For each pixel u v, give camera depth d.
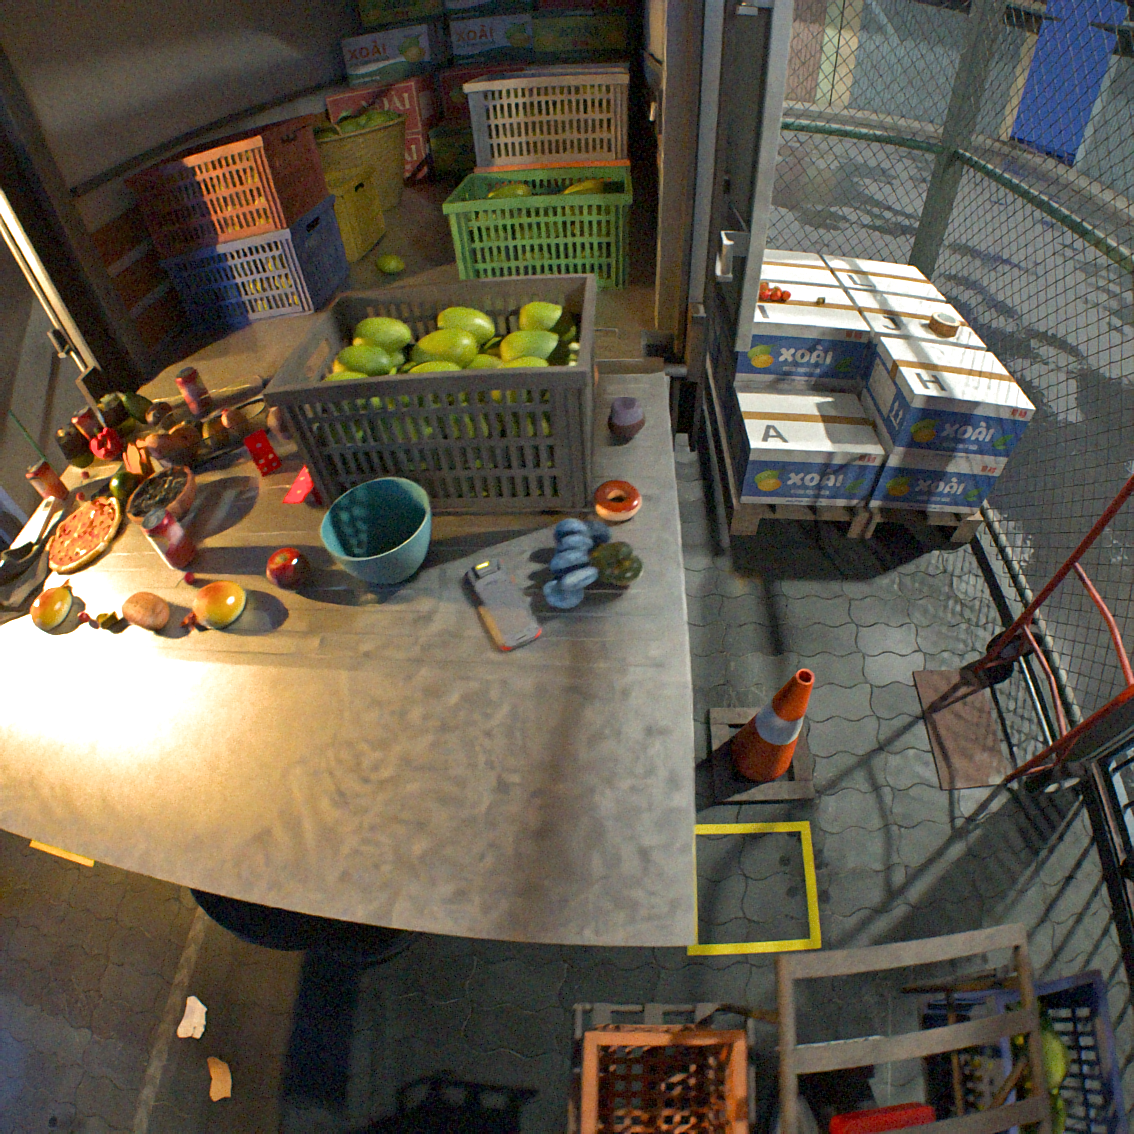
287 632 0.894
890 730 1.580
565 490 0.979
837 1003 1.150
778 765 1.438
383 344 0.992
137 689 0.840
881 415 1.802
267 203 1.314
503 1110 1.036
